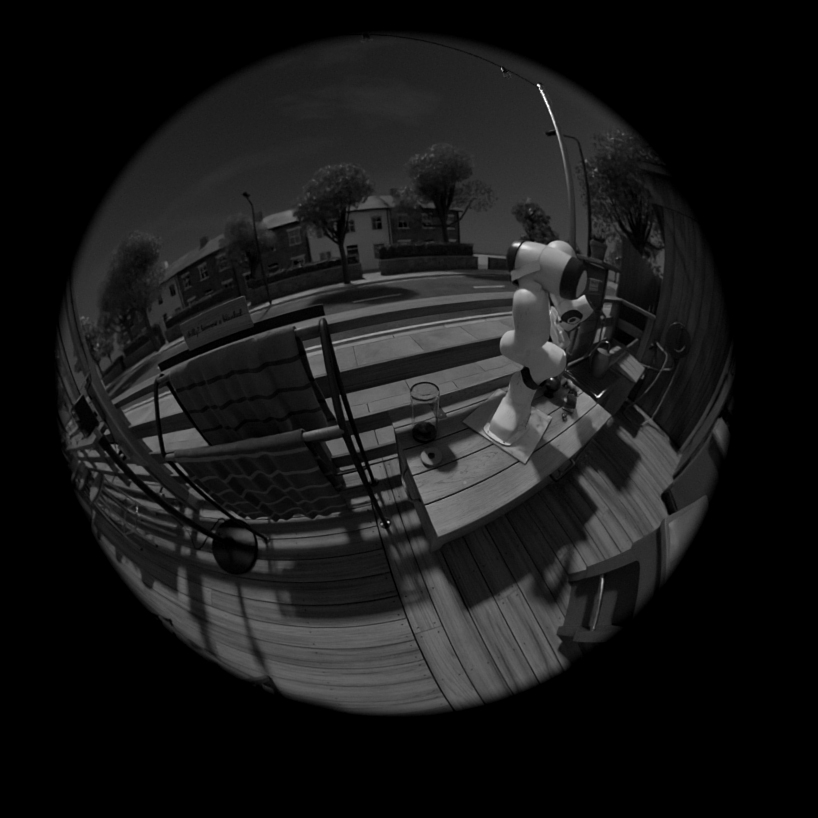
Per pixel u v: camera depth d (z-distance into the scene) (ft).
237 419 2.050
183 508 2.665
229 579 1.645
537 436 2.246
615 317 4.401
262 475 1.828
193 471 1.422
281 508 2.208
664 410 2.580
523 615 1.137
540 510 2.797
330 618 1.526
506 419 2.270
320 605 1.748
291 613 1.457
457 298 2.687
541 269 1.091
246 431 2.196
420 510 2.674
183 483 2.937
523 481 1.811
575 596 0.899
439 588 2.023
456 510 1.709
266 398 2.012
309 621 1.394
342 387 2.527
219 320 1.637
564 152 1.190
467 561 2.366
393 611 1.718
